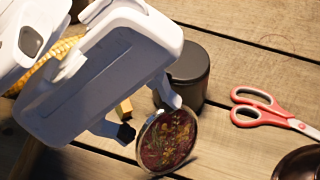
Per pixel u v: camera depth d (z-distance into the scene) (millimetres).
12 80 576
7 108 911
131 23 605
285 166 797
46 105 686
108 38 619
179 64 973
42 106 688
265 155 988
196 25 1154
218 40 1133
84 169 957
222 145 996
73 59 648
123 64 634
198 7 1182
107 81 650
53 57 696
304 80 1085
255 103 1036
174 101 668
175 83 960
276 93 1065
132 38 615
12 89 1008
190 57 983
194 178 957
